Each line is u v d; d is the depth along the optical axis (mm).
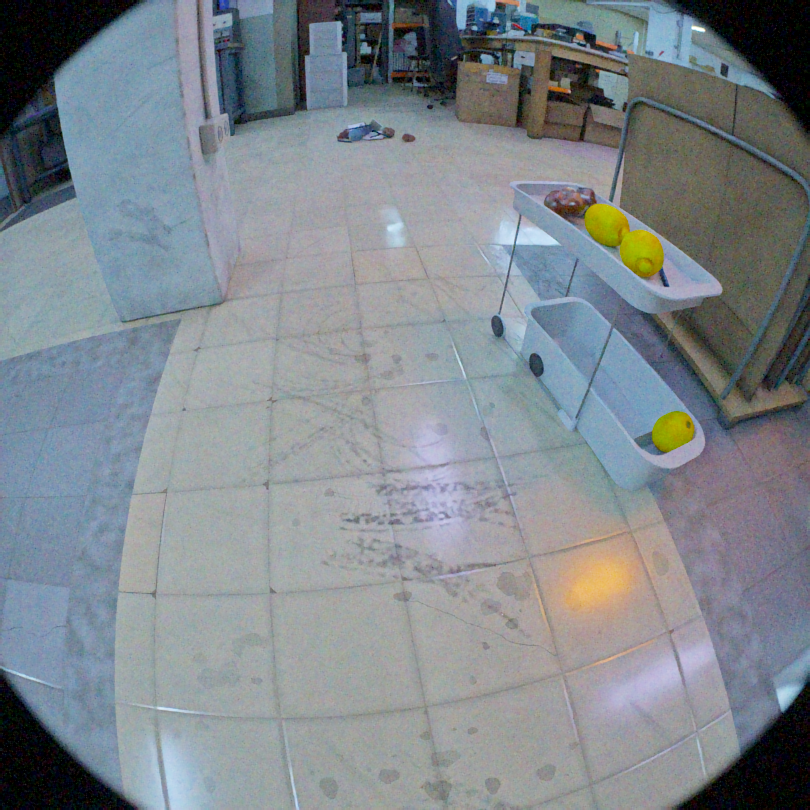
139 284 975
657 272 623
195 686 475
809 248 504
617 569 619
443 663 530
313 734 449
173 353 956
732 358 851
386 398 866
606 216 623
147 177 772
